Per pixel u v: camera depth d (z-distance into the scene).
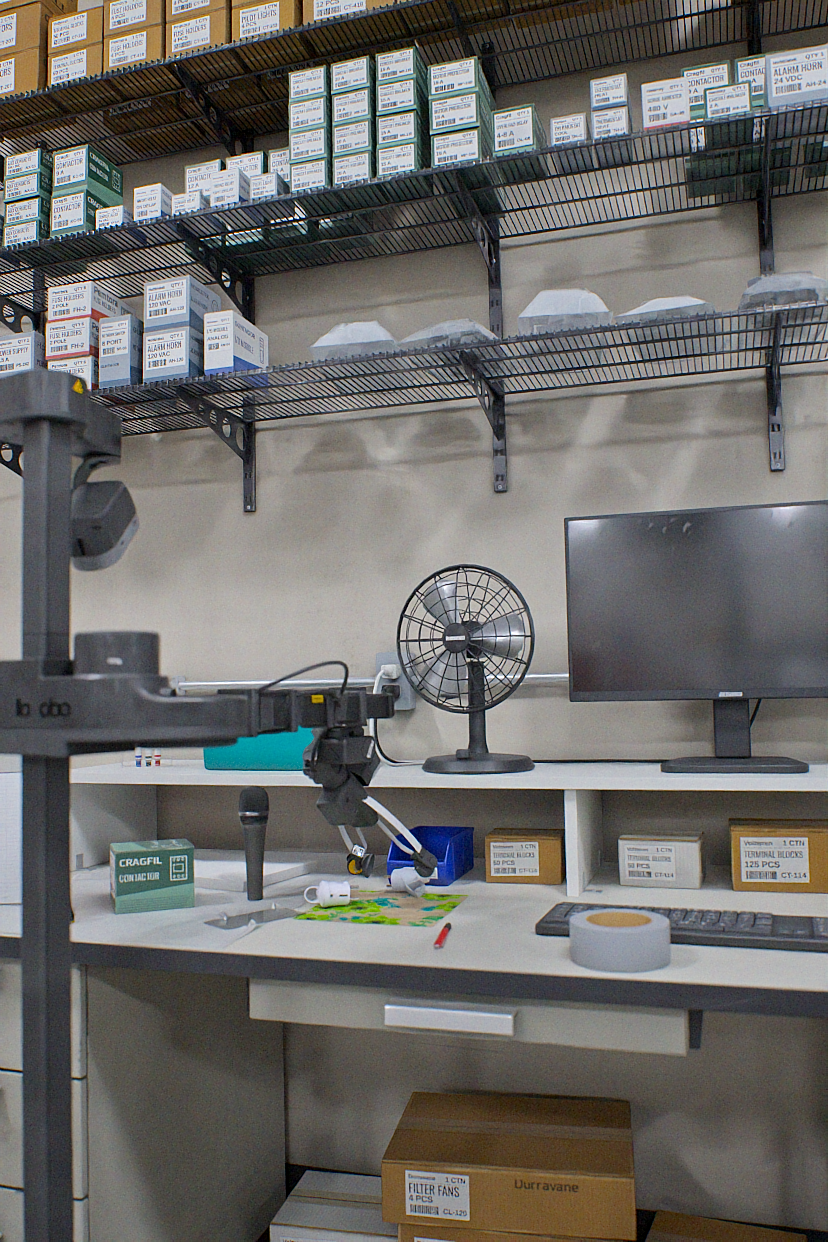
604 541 1.752
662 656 1.711
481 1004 1.224
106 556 1.150
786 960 1.198
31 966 0.998
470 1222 1.570
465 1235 1.584
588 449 1.957
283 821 2.105
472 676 1.686
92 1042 1.417
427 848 1.891
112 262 2.317
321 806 1.492
